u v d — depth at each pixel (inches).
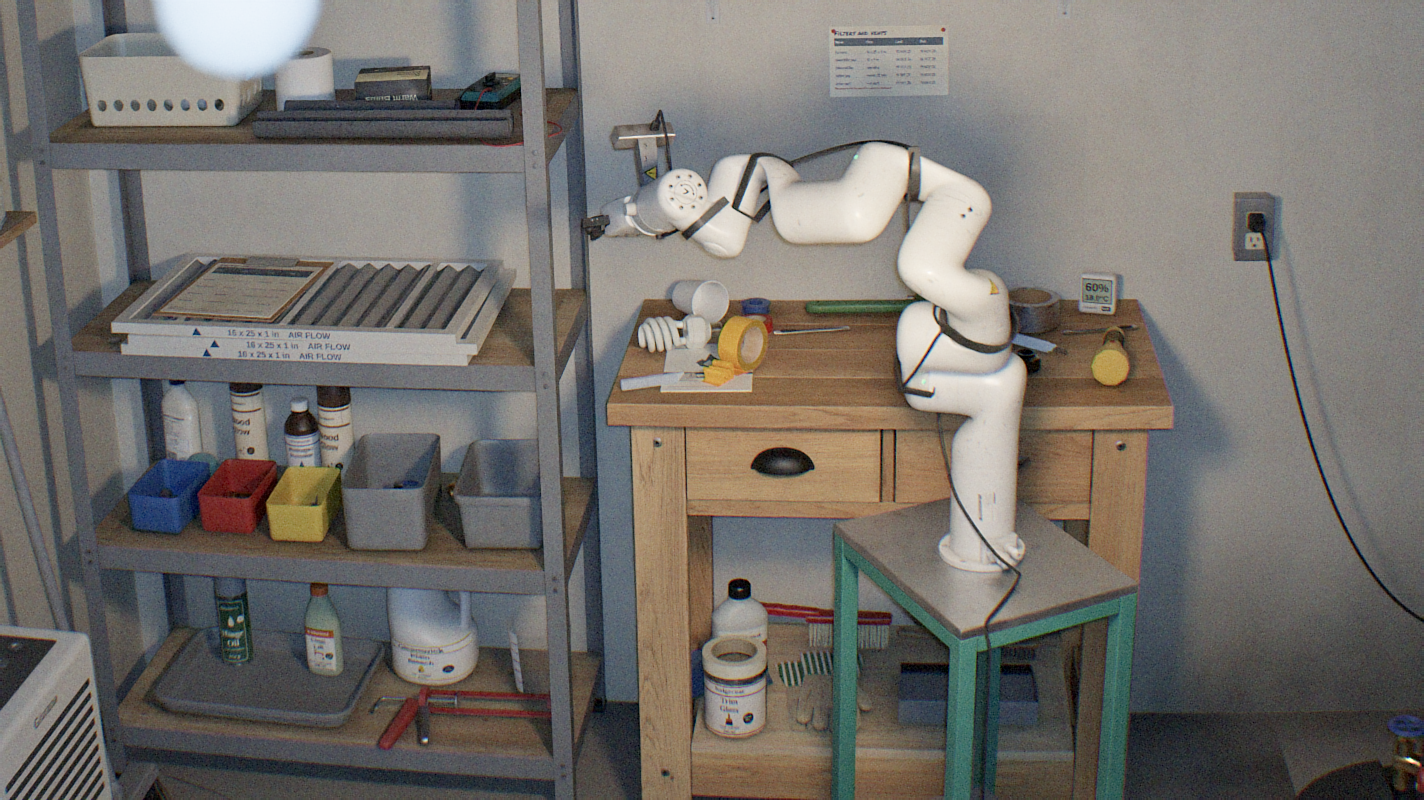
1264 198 129.83
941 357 102.88
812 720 130.54
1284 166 131.12
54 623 140.98
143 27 146.62
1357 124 129.46
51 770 111.06
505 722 139.43
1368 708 137.39
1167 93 131.89
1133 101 132.50
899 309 135.06
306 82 135.58
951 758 102.13
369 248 146.41
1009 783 125.34
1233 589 137.84
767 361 128.68
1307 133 130.33
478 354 131.12
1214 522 137.15
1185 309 134.56
